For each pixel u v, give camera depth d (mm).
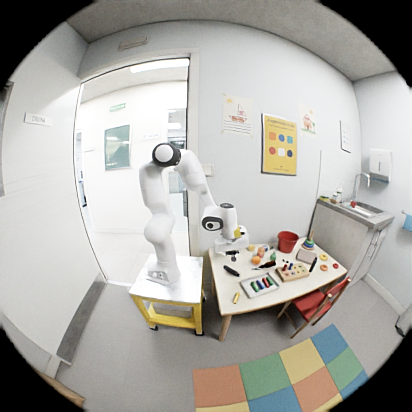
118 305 913
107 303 896
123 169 1945
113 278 1227
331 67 569
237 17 365
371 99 462
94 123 1607
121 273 1329
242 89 725
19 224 272
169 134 5275
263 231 1081
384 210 682
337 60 427
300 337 594
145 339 663
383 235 616
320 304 489
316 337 532
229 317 565
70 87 436
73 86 460
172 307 721
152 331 744
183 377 415
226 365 507
